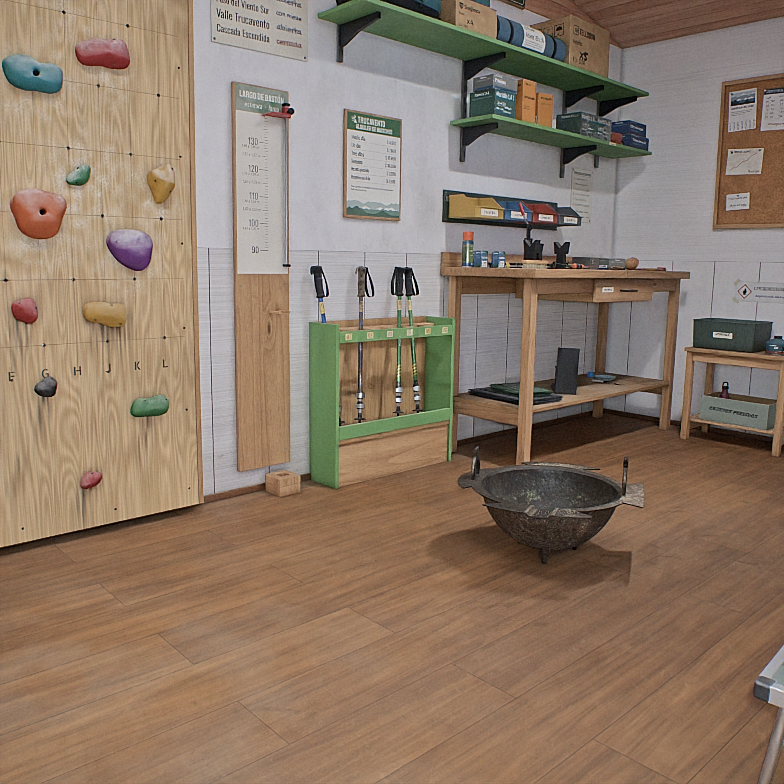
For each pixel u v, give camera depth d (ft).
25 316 7.161
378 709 4.965
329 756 4.468
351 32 9.456
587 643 5.882
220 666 5.462
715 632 6.063
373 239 10.539
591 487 8.078
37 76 6.877
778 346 11.792
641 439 12.987
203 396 9.021
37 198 6.978
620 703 5.055
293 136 9.412
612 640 5.931
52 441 7.563
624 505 9.352
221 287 8.998
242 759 4.420
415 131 10.817
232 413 9.331
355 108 10.021
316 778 4.267
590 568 7.371
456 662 5.580
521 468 8.362
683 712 4.946
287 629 6.049
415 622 6.208
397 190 10.665
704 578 7.142
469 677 5.375
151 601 6.493
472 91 11.520
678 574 7.235
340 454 9.906
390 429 10.423
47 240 7.277
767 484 10.323
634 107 14.157
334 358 9.613
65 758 4.371
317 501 9.350
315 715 4.884
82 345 7.651
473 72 11.161
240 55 8.756
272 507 9.089
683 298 13.830
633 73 14.095
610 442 12.735
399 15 9.209
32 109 7.015
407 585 6.931
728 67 12.762
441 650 5.755
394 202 10.655
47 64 6.924
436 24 9.538
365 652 5.708
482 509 9.138
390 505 9.241
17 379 7.252
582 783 4.246
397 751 4.527
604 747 4.577
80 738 4.567
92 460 7.878
